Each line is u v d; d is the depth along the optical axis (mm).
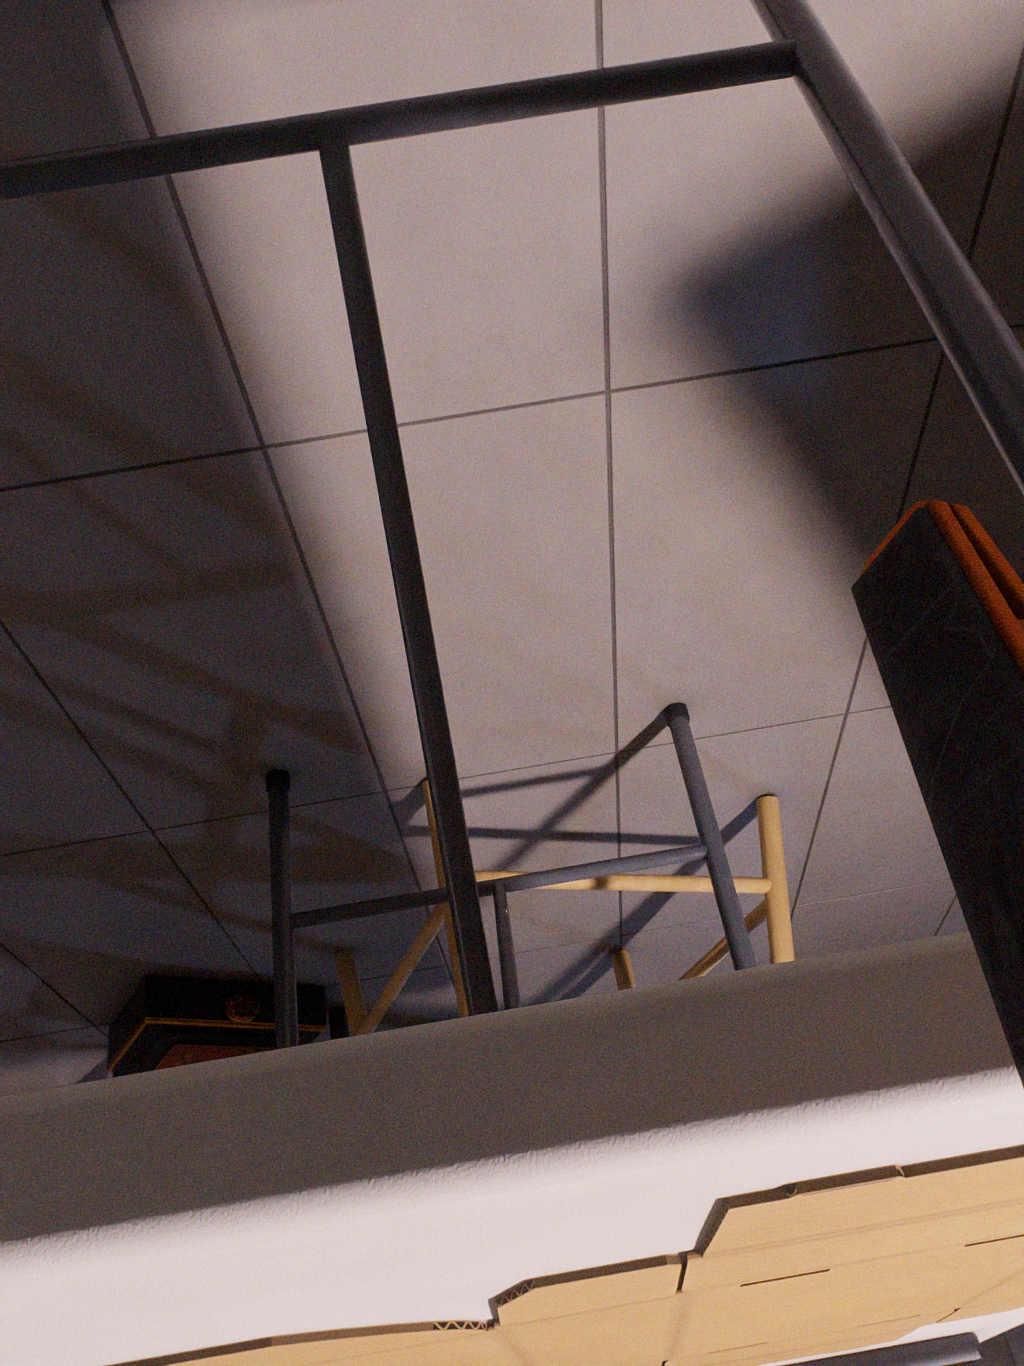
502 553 1186
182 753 1390
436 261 903
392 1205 242
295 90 782
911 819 1830
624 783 1605
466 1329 378
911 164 895
